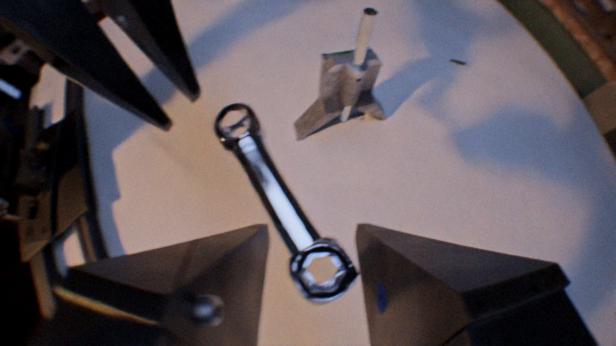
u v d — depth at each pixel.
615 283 0.239
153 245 0.250
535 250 0.262
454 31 0.375
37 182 0.195
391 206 0.277
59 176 0.230
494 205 0.281
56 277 0.209
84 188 0.230
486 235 0.269
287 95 0.313
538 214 0.279
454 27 0.379
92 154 0.279
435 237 0.268
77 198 0.224
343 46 0.342
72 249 0.235
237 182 0.278
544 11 0.382
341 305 0.243
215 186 0.276
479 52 0.364
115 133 0.291
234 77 0.320
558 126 0.332
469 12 0.404
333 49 0.340
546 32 0.410
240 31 0.348
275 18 0.358
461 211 0.278
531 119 0.329
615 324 0.213
